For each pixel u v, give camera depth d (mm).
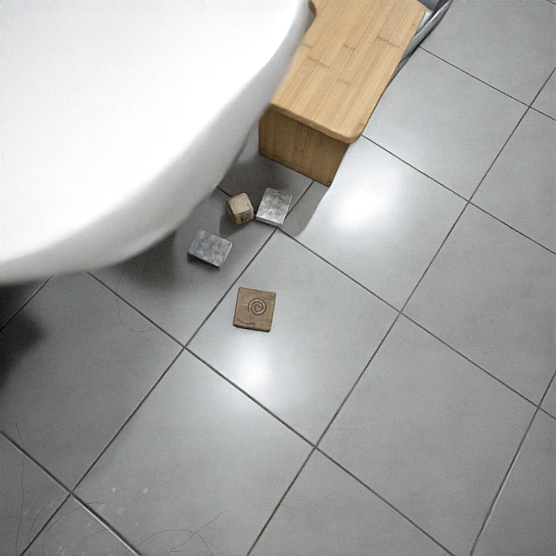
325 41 493
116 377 547
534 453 531
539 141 673
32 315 569
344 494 511
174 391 543
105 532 494
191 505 504
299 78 476
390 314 581
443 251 611
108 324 567
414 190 641
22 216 129
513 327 579
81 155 135
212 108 144
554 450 533
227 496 508
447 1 719
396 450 528
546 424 542
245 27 154
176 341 563
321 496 510
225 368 554
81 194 132
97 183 133
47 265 143
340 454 525
